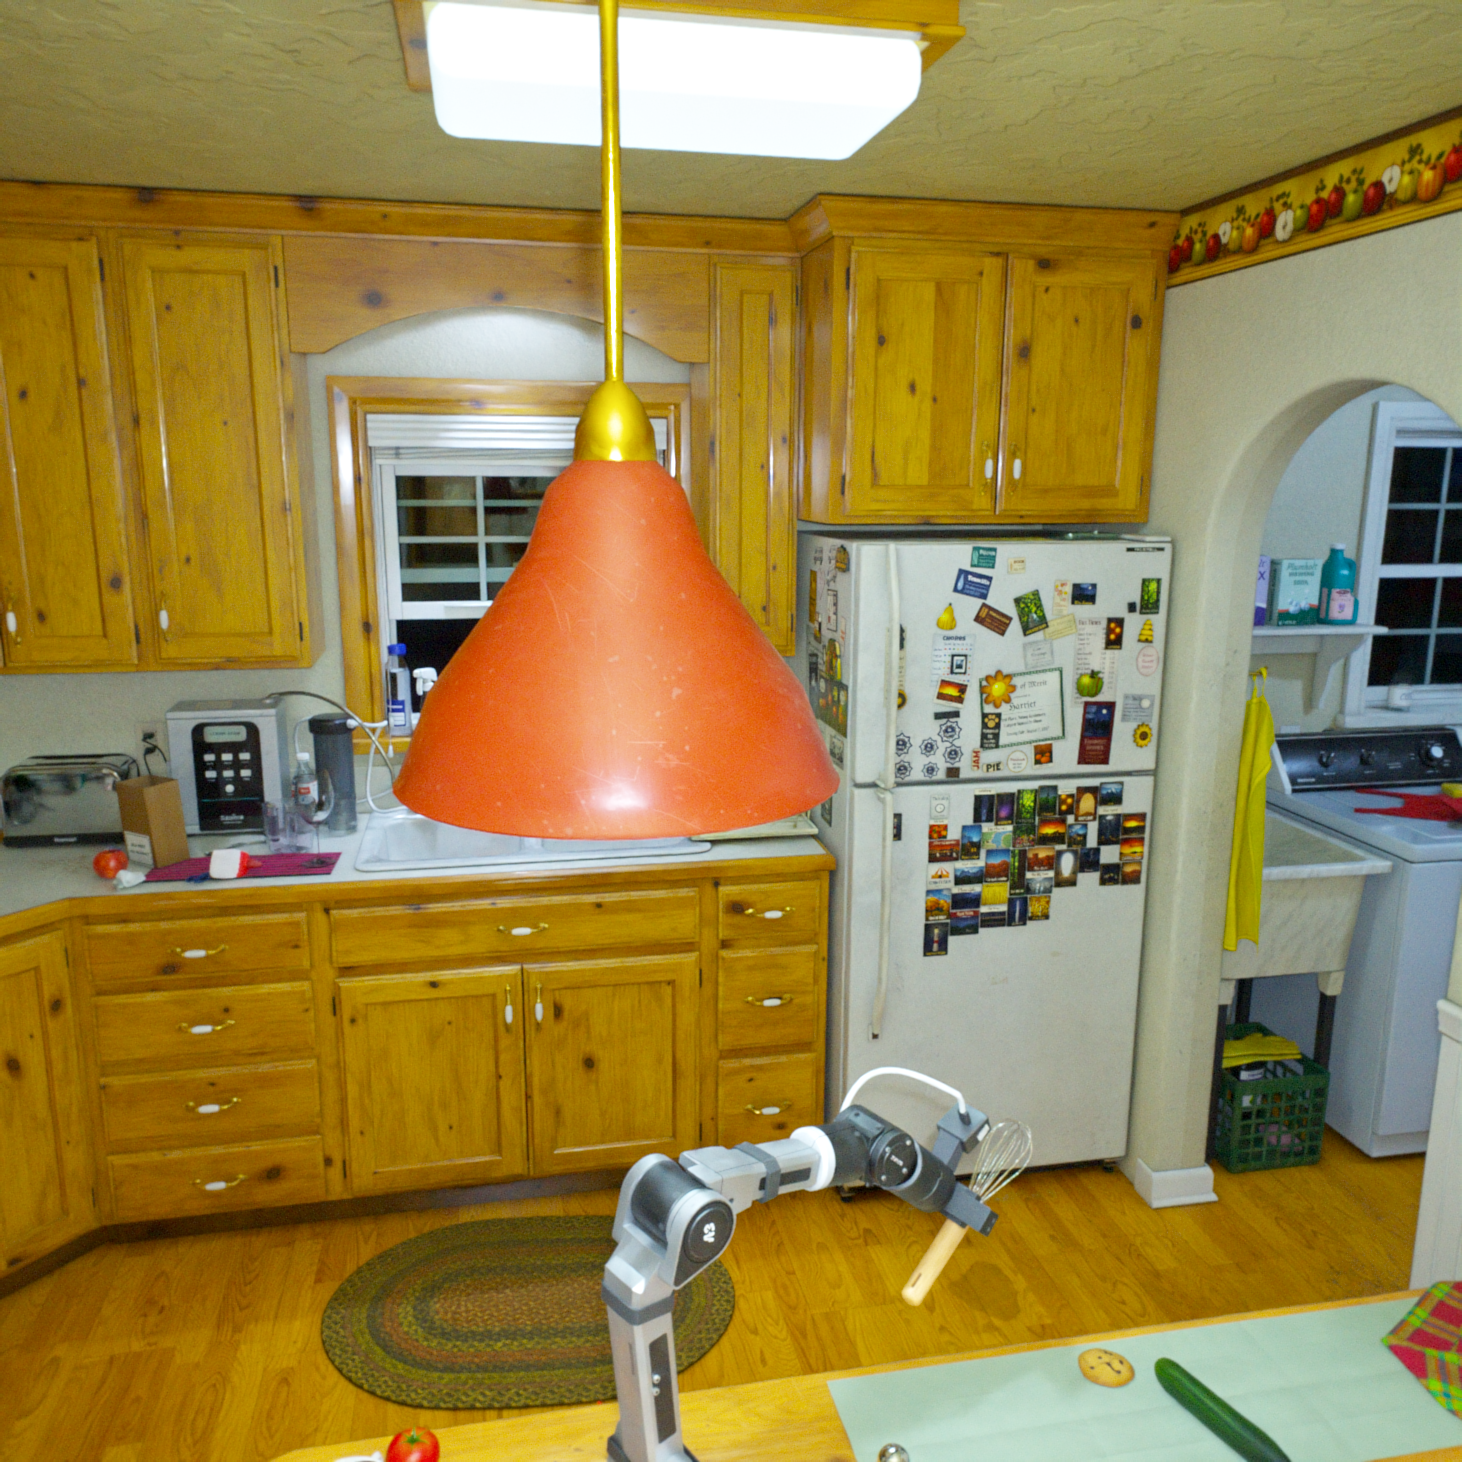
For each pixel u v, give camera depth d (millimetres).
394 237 2889
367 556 3311
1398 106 2081
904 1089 3128
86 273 2766
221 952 2835
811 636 3274
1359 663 3989
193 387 2863
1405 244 2223
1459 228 2101
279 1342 2686
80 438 2838
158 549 2911
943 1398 1504
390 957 2917
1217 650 2924
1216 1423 1434
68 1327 2732
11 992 2671
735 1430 1453
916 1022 3095
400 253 2904
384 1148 3020
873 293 2828
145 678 3273
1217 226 2775
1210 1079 3173
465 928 2939
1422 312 2188
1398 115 2133
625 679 735
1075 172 2537
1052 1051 3193
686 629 762
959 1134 1340
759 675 782
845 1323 2754
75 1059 2809
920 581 2861
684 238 3005
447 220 2880
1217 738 2973
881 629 2866
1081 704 3008
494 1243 3017
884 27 1576
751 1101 3187
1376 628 3734
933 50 1655
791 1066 3189
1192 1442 1439
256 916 2841
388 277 2910
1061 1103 3231
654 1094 3136
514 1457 1412
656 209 2915
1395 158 2239
